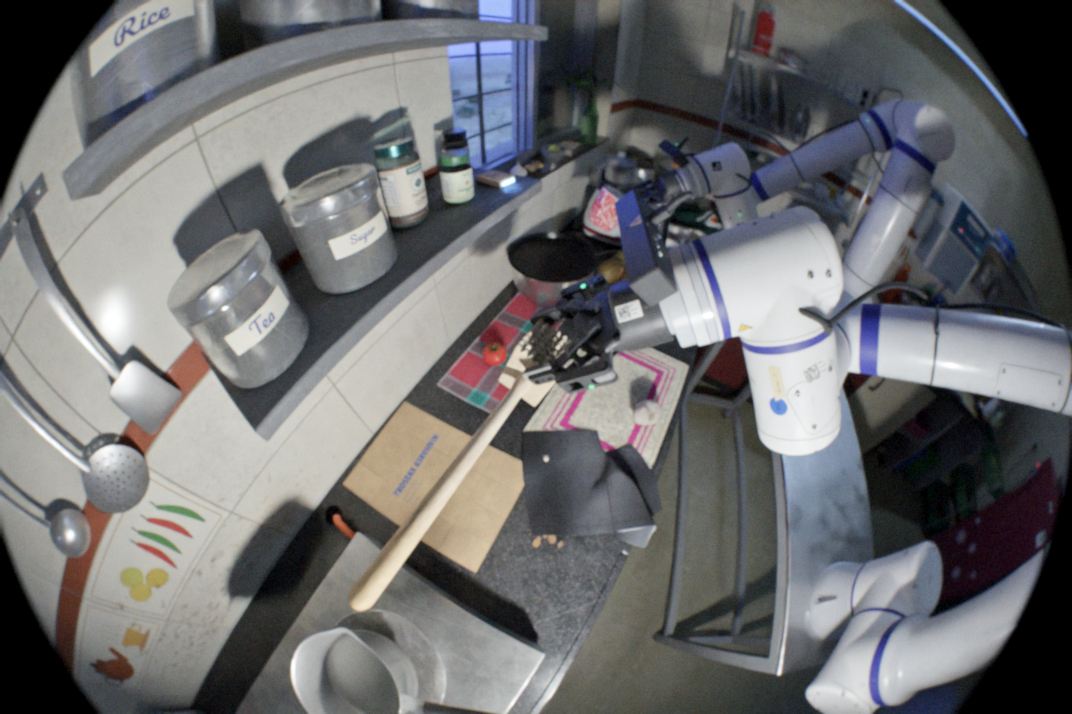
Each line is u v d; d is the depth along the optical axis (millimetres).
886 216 378
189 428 281
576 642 446
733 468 1469
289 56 112
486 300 916
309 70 203
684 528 1184
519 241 902
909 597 194
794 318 217
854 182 936
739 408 1686
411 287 349
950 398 742
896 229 370
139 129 54
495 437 692
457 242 388
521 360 381
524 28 270
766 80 880
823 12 410
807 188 1061
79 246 84
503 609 484
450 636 390
